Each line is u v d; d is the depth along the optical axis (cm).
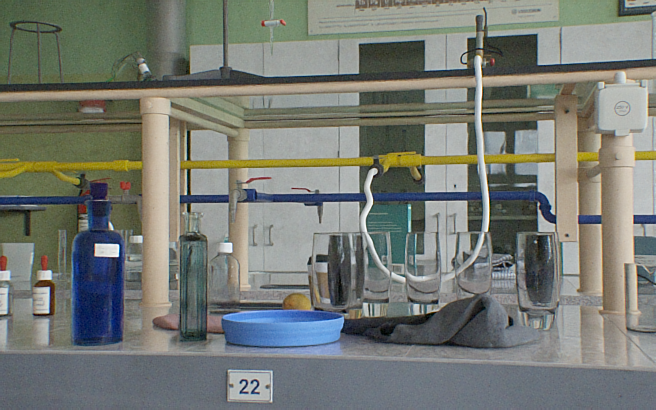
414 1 501.5
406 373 109.1
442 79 173.2
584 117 221.5
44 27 548.3
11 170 217.0
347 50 472.9
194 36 528.9
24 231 548.5
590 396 104.8
